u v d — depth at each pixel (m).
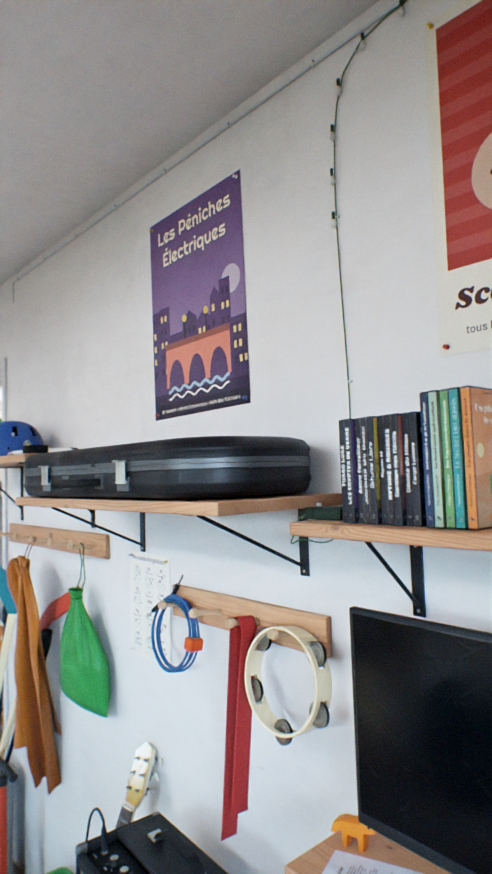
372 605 1.082
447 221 0.984
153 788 1.616
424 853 0.840
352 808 1.105
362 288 1.116
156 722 1.612
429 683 0.840
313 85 1.223
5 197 1.822
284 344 1.271
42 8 1.091
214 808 1.414
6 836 2.004
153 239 1.677
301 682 1.210
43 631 2.085
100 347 1.907
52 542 1.959
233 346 1.398
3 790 2.007
